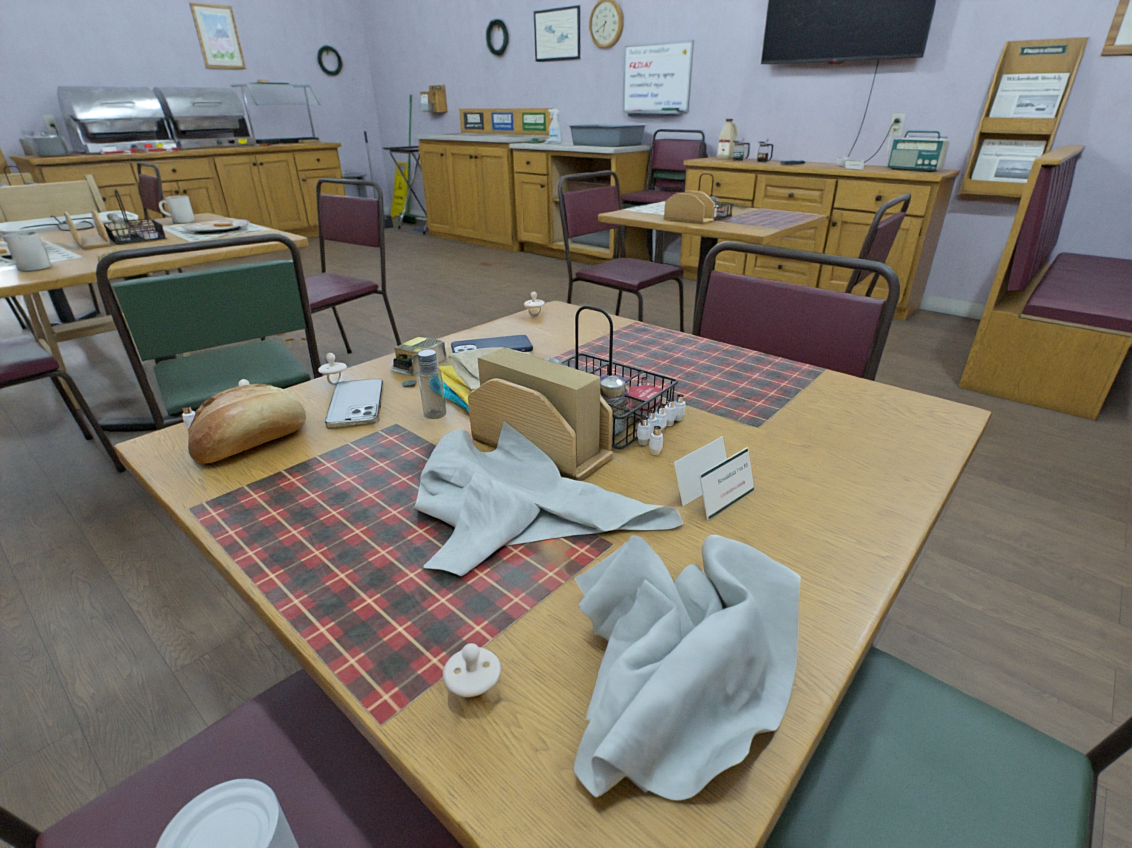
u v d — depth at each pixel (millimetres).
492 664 455
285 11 5738
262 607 550
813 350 1315
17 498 1994
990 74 3166
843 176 3452
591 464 743
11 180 3056
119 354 3166
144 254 1370
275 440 824
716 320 1446
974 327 3483
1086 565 1679
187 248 1416
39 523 1873
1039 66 3020
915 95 3416
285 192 5575
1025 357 2525
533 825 381
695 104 4283
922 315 3684
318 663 493
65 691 1330
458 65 5645
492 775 410
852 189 3427
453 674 445
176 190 4898
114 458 2107
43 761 1186
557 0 4702
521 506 636
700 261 2590
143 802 674
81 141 4559
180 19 5156
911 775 702
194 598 1584
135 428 2395
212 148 5121
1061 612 1524
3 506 1954
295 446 809
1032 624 1489
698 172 4007
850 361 1271
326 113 6322
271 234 1516
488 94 5533
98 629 1489
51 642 1453
